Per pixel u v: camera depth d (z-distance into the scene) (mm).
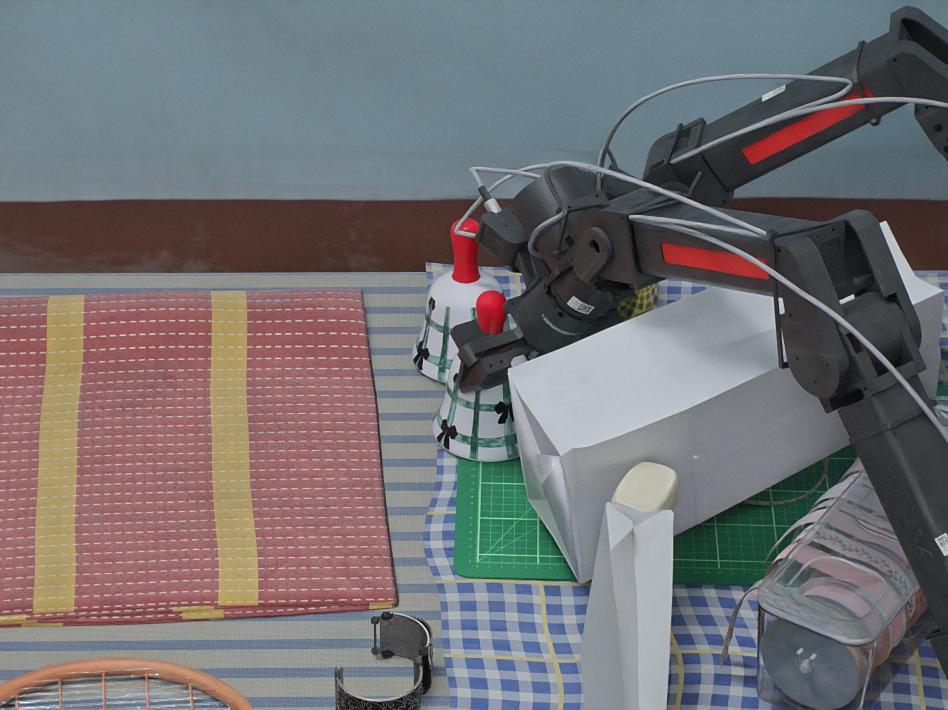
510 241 2308
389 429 2449
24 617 2213
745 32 2623
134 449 2405
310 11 2594
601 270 2206
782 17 2616
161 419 2443
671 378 2167
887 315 2017
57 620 2214
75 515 2325
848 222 2022
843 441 2292
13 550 2281
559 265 2252
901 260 2241
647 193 2204
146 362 2510
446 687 2162
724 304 2217
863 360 1995
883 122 2685
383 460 2410
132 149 2671
